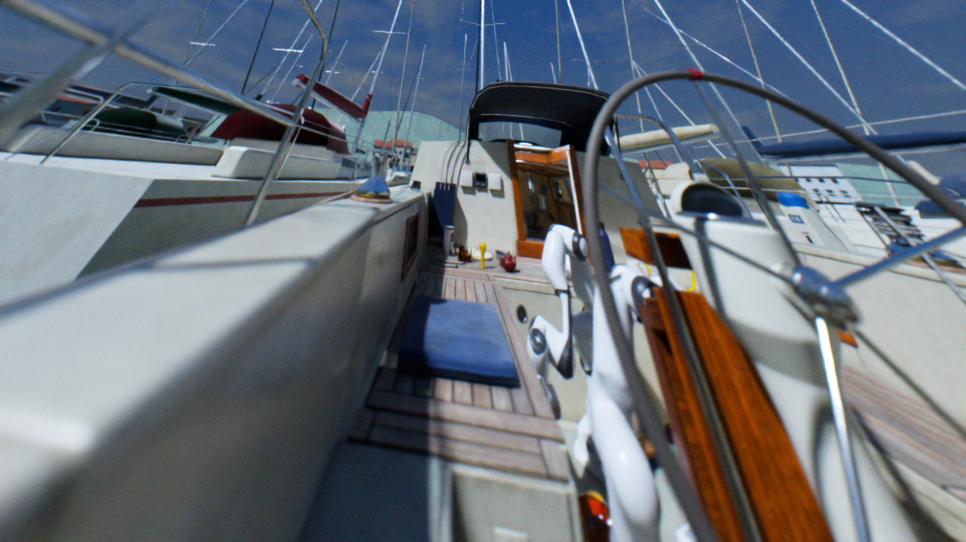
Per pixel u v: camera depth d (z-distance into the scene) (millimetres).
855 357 875
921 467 525
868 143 549
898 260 438
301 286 268
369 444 457
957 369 702
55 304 171
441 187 2102
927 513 503
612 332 376
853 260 909
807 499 427
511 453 463
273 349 255
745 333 461
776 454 454
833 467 371
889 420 643
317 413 367
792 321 432
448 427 498
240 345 178
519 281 1334
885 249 868
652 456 914
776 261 478
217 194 1873
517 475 437
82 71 264
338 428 464
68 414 105
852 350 883
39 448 92
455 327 744
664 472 305
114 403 111
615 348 369
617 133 2248
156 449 146
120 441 107
